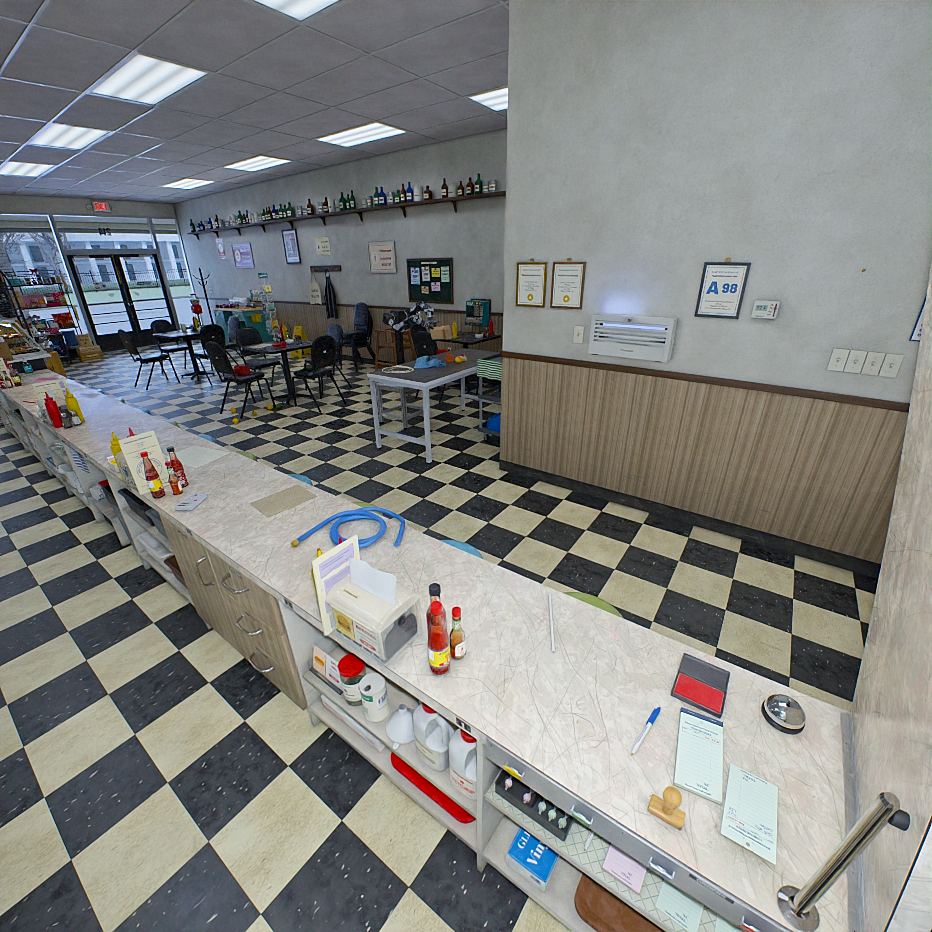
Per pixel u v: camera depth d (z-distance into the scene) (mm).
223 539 1575
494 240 5689
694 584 2439
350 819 1402
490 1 2544
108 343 9706
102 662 1969
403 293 6917
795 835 724
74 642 2075
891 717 627
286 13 2617
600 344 2800
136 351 6333
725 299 2399
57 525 3052
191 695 1821
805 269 2150
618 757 861
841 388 2239
